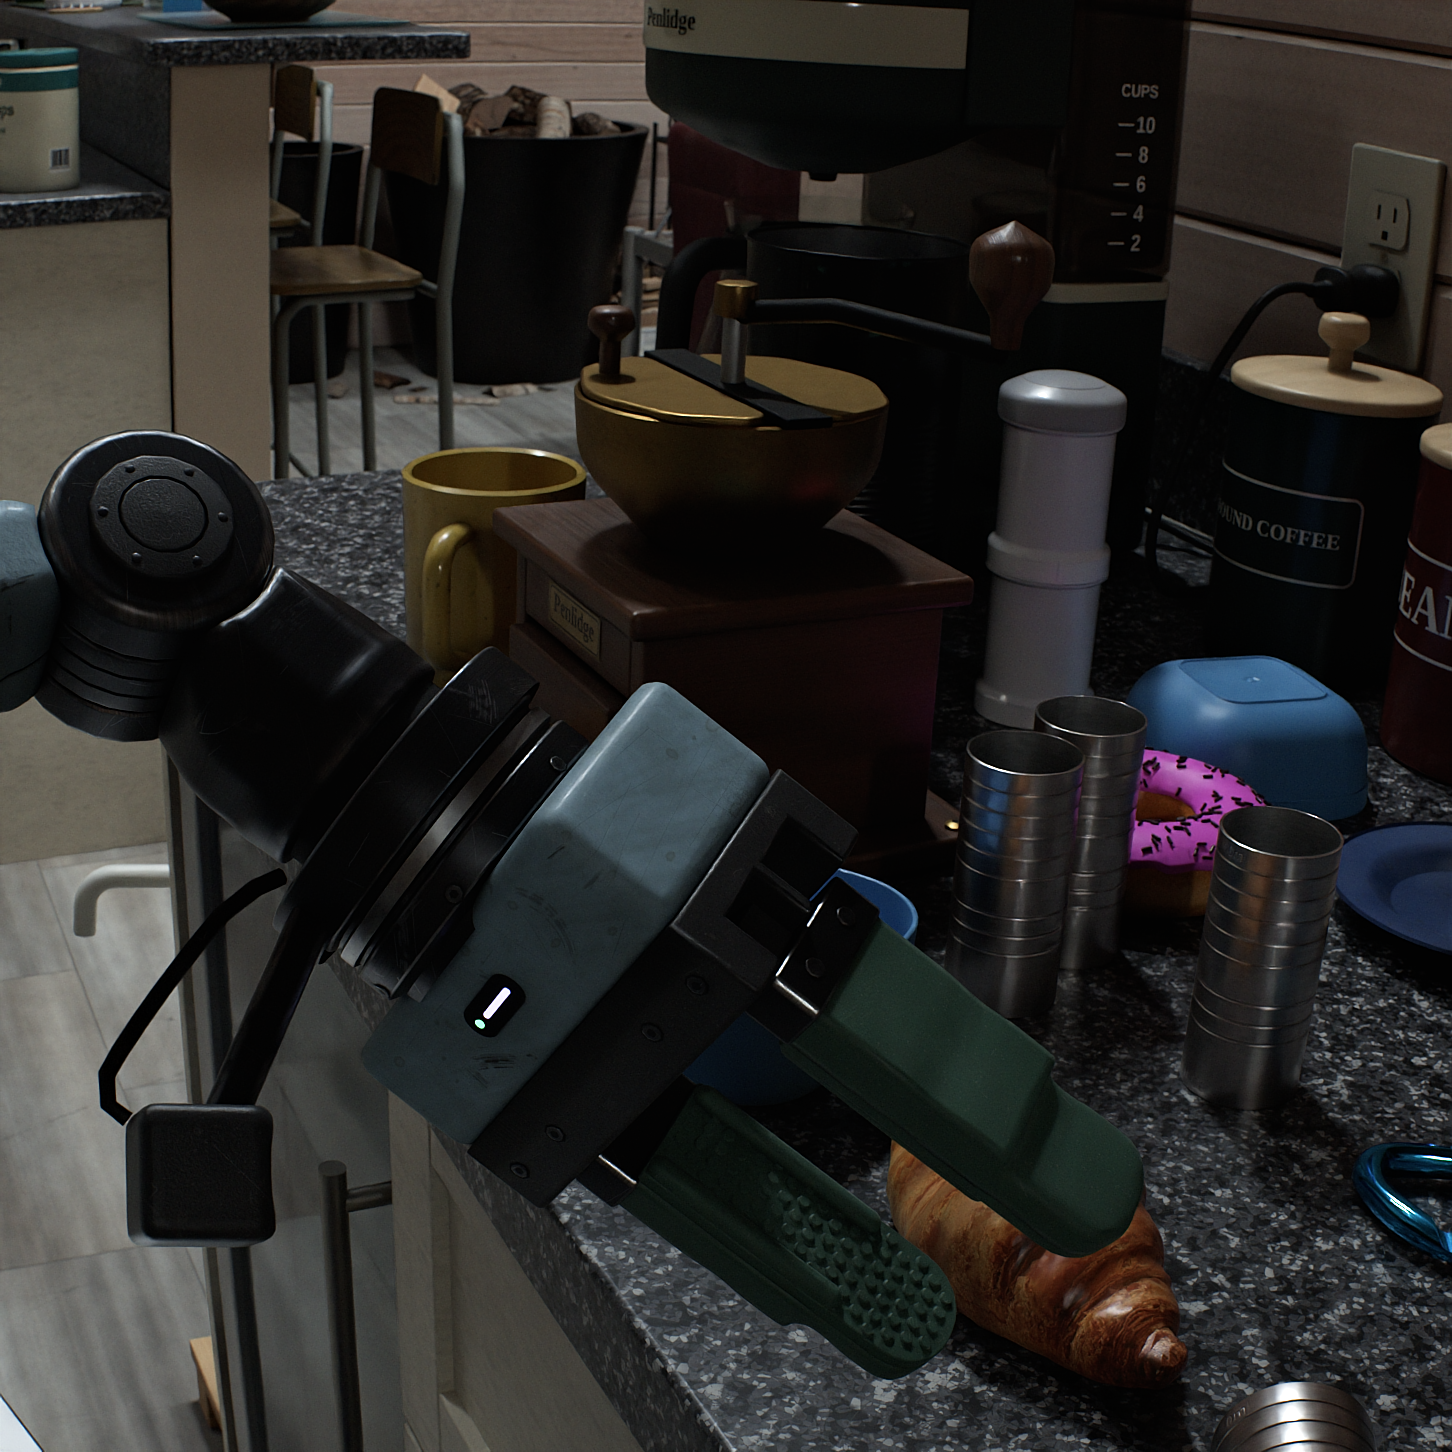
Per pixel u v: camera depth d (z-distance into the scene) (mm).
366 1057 417
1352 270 1064
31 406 2584
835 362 878
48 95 2498
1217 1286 538
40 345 2561
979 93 1006
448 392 2935
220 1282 1383
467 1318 750
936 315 881
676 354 799
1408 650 884
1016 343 696
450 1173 718
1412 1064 651
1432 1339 515
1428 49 1022
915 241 945
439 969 383
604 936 364
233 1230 343
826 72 980
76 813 2811
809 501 728
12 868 2777
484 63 5965
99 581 372
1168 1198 577
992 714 921
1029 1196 373
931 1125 371
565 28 6028
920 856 769
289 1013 370
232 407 2694
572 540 770
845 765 764
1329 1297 533
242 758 382
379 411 5370
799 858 388
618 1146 420
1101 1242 374
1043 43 1015
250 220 2612
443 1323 769
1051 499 878
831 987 371
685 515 729
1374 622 974
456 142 2839
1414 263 1048
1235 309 1196
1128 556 1177
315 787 381
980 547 1106
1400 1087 637
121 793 2831
